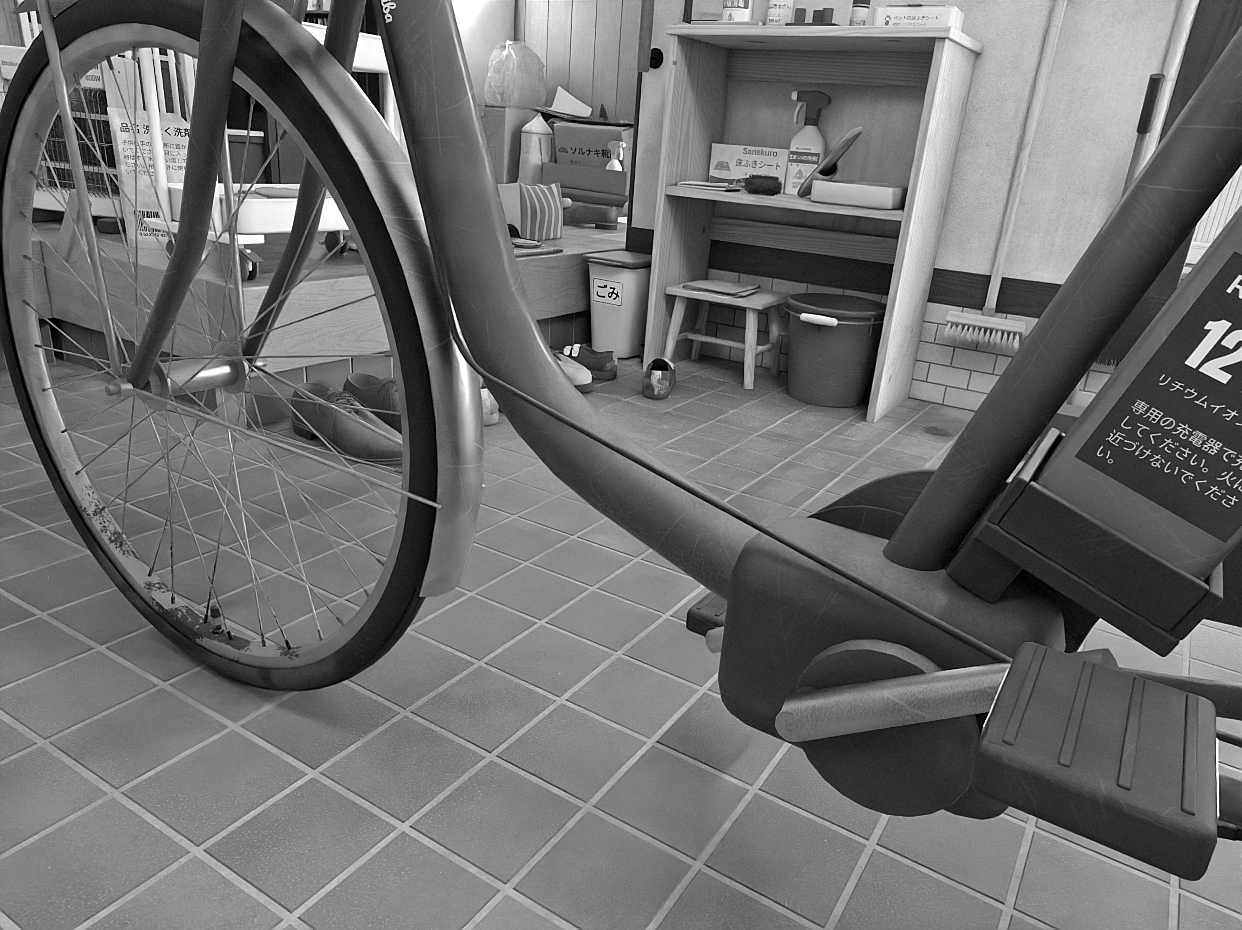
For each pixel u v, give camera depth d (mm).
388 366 1953
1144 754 315
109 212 2061
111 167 2071
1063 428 2024
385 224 643
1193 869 286
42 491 1365
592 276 2409
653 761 882
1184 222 404
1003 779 312
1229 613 497
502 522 1386
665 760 885
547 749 887
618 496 595
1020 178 1986
